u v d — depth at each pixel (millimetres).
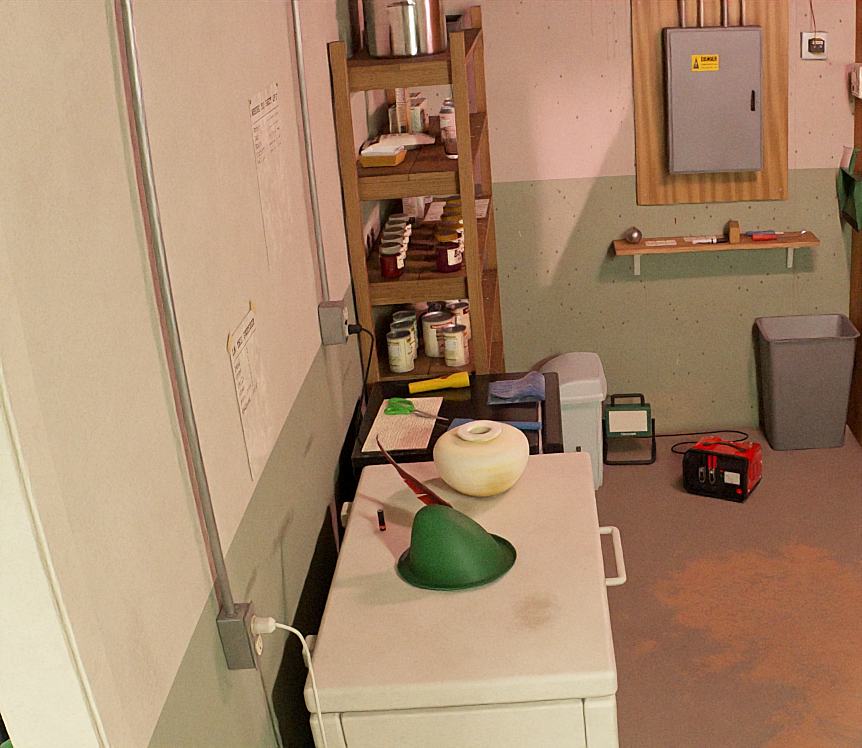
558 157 4524
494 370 4398
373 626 2217
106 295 1440
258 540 2159
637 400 4987
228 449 1996
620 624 3731
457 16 3989
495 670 2083
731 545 4171
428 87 4354
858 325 4773
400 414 3169
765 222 4718
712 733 3221
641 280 4769
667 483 4624
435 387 3314
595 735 2126
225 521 1946
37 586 1203
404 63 3161
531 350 4846
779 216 4713
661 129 4502
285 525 2388
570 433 4461
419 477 2800
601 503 4485
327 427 2913
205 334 1891
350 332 2913
